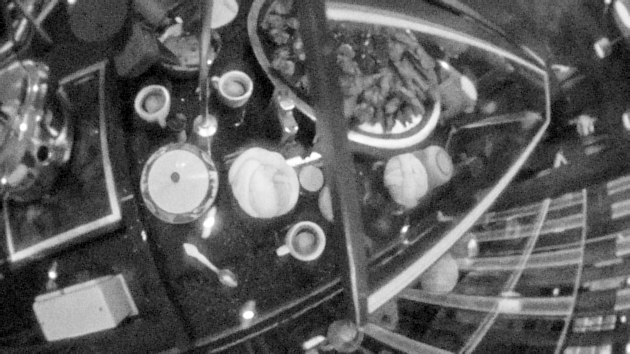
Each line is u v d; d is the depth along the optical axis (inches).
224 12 20.19
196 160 13.37
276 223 17.73
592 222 12.33
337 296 18.02
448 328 15.72
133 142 14.75
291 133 15.22
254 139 18.70
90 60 15.78
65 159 9.98
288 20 20.03
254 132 18.85
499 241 27.25
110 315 9.78
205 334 13.50
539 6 49.50
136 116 15.21
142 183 11.93
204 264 14.94
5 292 6.27
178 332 11.44
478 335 12.88
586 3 28.62
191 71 16.36
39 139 6.92
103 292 10.19
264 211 15.11
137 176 14.41
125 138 13.33
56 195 9.87
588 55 39.17
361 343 54.25
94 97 12.40
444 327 16.14
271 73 18.14
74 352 8.11
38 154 6.85
